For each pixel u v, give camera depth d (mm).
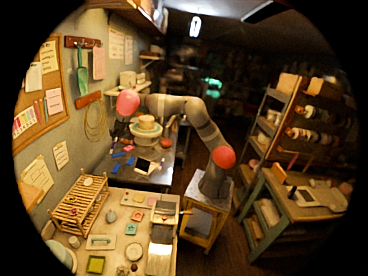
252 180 1681
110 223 828
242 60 4166
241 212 1890
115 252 696
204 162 3014
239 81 4563
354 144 1407
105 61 1082
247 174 1936
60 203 709
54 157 717
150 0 1047
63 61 666
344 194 1282
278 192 1240
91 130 1057
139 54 1846
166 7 1891
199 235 1452
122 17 1147
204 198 1189
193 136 3967
